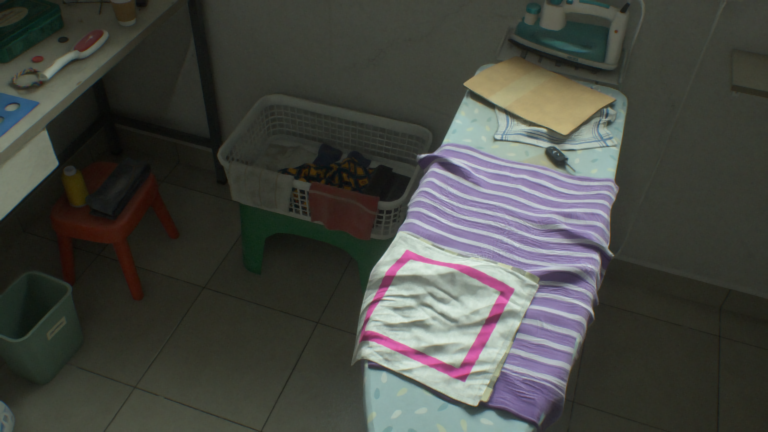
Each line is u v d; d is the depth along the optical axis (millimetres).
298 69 2334
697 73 1897
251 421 2035
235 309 2314
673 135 2038
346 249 2221
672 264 2342
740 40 1804
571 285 1270
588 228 1372
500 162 1503
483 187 1444
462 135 1566
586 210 1403
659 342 2275
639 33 1879
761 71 1749
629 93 1999
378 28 2133
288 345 2222
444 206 1403
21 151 1642
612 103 1669
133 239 2518
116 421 2022
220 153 2133
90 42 1851
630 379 2174
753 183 2052
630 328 2311
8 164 1613
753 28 1775
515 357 1158
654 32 1864
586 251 1328
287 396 2095
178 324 2266
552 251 1326
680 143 2047
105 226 2143
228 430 2013
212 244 2513
